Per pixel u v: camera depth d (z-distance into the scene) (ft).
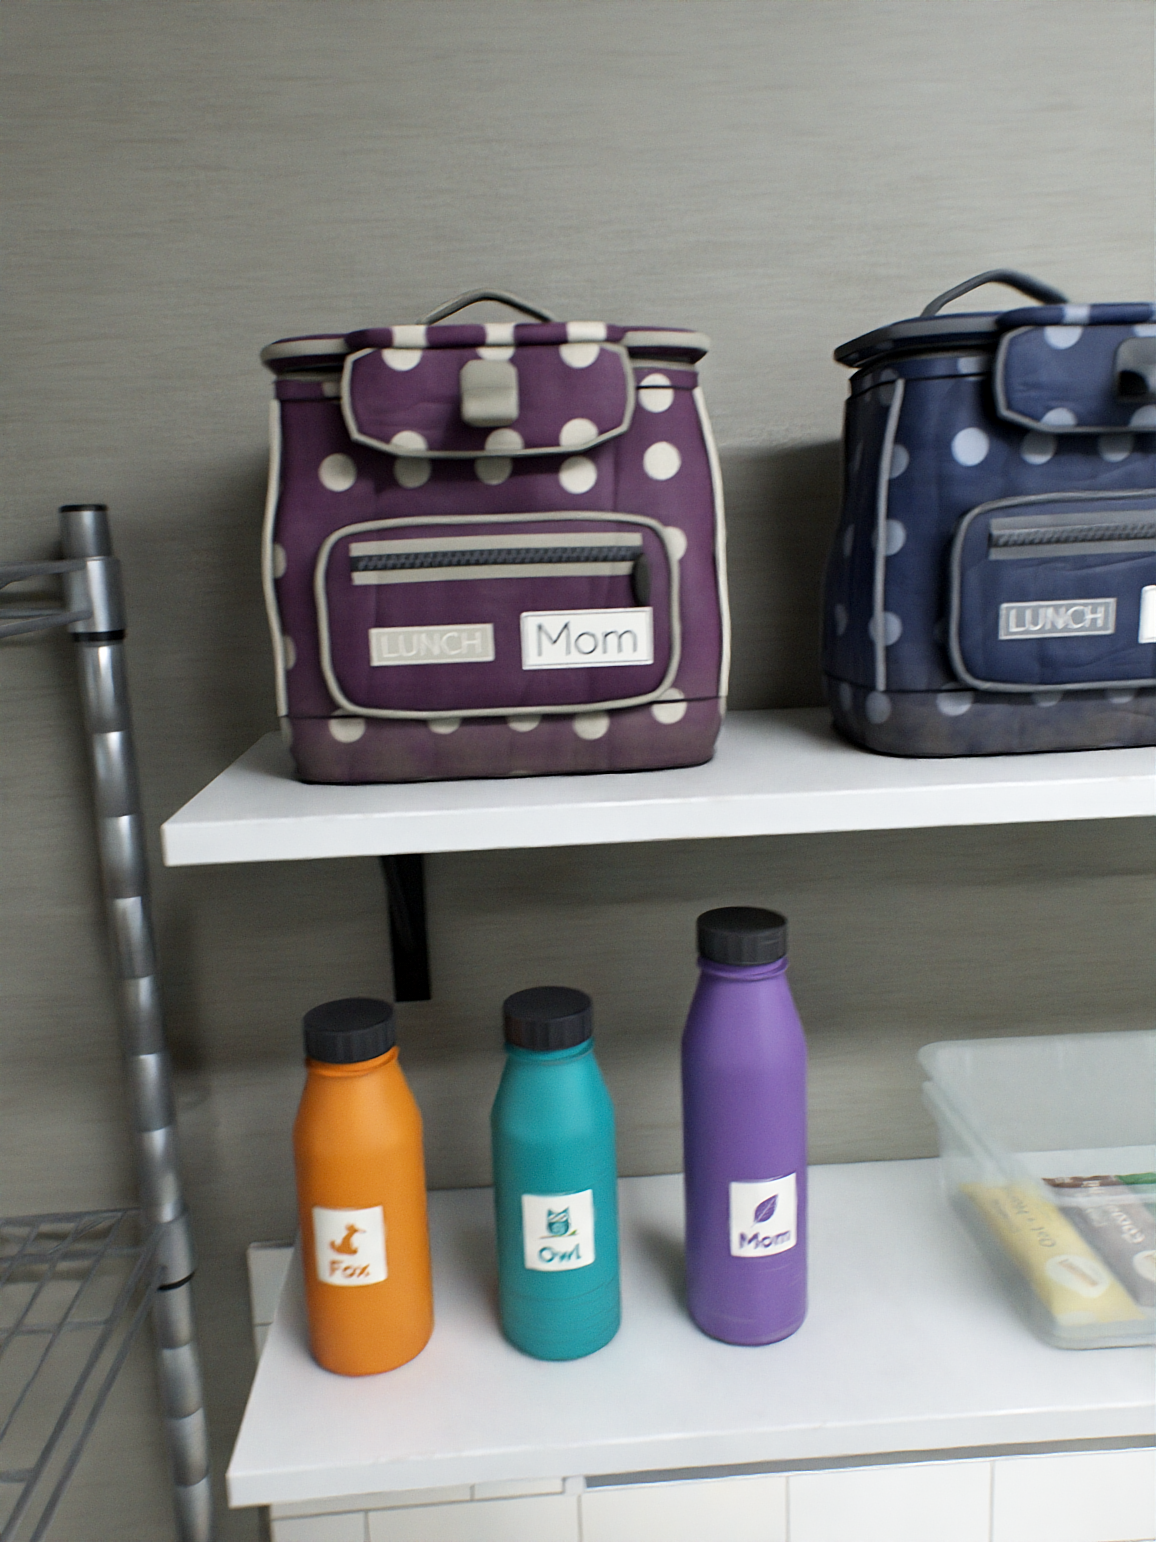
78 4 2.220
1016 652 1.895
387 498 1.853
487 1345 2.205
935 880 2.661
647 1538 2.906
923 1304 2.278
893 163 2.363
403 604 1.834
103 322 2.326
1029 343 1.794
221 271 2.322
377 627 1.838
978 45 2.332
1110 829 2.664
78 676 2.454
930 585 1.912
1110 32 2.344
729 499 2.469
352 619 1.833
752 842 2.617
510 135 2.308
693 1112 2.133
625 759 1.941
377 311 2.354
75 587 2.249
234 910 2.571
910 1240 2.475
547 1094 2.071
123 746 2.334
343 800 1.835
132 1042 2.441
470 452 1.789
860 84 2.332
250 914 2.575
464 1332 2.243
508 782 1.921
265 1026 2.626
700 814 1.773
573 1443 1.970
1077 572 1.881
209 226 2.305
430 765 1.920
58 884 2.535
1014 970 2.716
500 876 2.595
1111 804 1.812
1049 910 2.693
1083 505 1.861
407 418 1.770
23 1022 2.589
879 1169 2.742
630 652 1.868
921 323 1.829
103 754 2.321
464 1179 2.729
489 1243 2.513
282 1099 2.662
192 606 2.441
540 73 2.291
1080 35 2.341
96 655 2.283
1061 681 1.915
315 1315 2.139
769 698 2.556
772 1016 2.076
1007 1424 2.013
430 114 2.292
